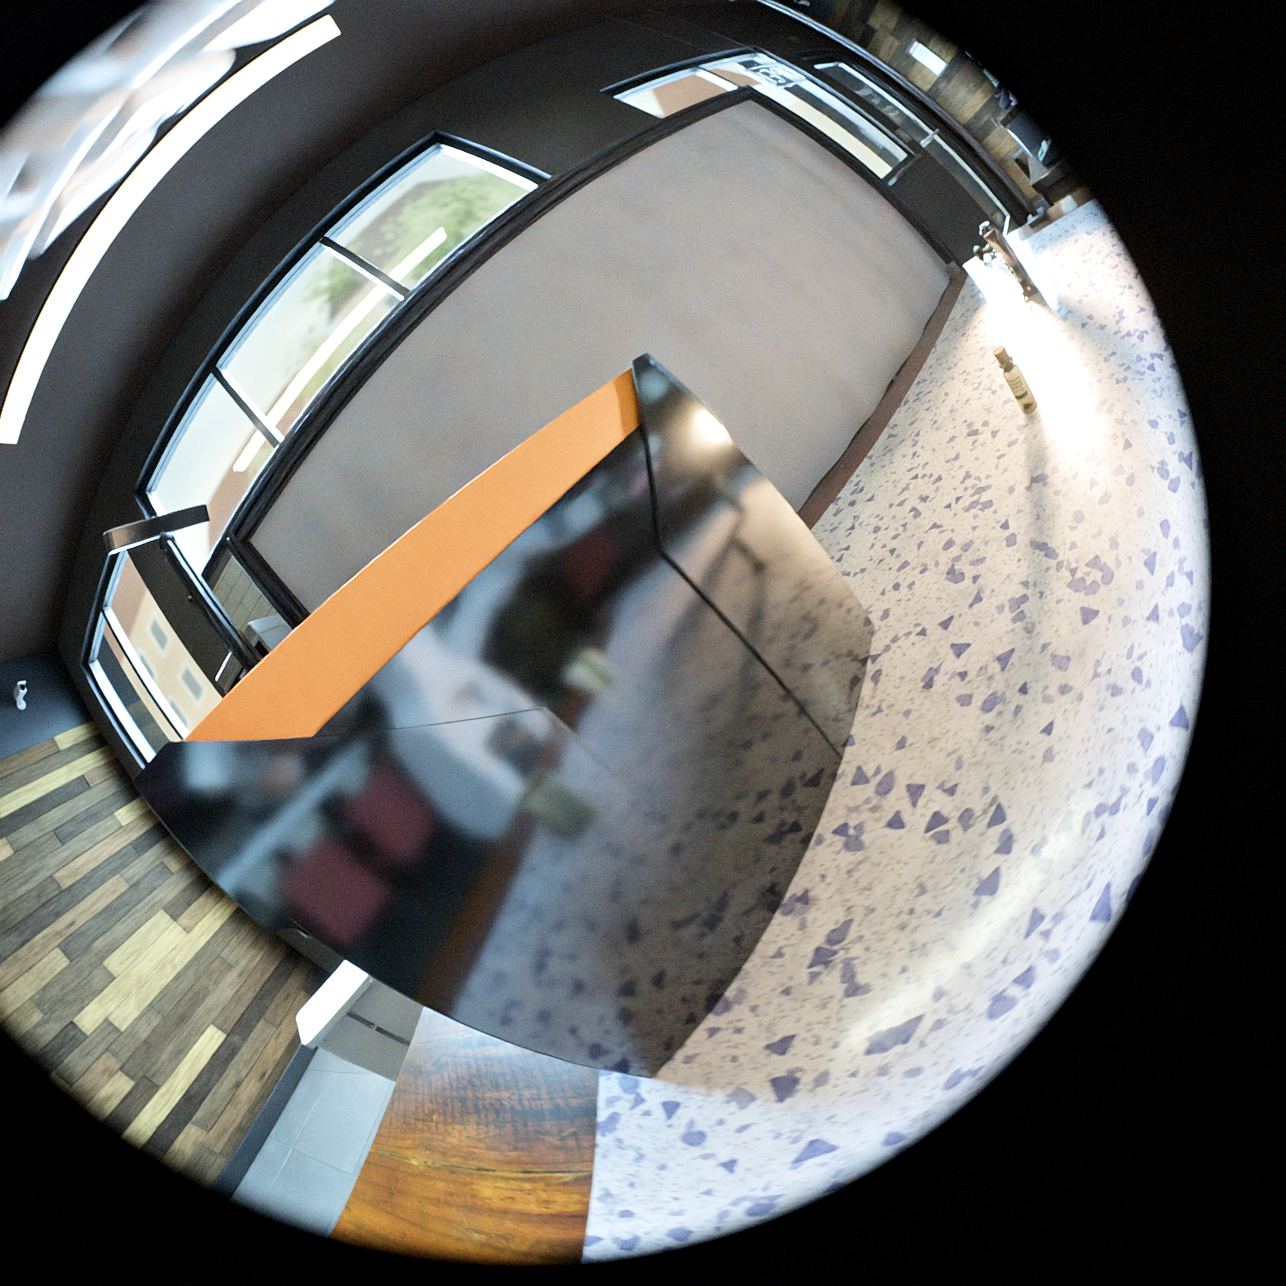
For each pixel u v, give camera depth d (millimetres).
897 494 315
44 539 1273
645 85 1022
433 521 170
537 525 178
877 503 343
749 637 194
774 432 533
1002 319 212
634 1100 85
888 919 91
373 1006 757
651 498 206
